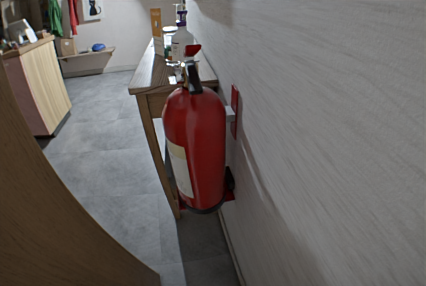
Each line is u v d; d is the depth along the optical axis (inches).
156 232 31.94
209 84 22.65
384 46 3.71
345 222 4.94
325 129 6.19
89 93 87.55
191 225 34.41
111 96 85.61
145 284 16.30
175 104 14.16
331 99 5.82
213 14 22.13
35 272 3.58
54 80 56.93
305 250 7.11
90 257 9.20
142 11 106.12
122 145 55.86
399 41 3.28
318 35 6.08
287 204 9.02
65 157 46.89
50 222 6.94
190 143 14.20
